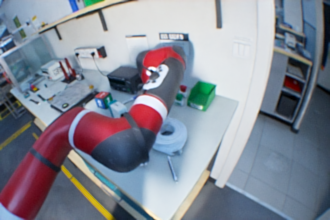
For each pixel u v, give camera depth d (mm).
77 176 1803
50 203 1637
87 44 1372
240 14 431
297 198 776
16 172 336
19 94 1832
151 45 914
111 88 1136
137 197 540
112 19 975
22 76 2683
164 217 461
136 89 1000
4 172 2244
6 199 308
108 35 1113
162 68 407
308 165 868
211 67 717
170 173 564
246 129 742
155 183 556
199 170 532
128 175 615
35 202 331
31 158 341
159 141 616
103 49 1237
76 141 358
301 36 776
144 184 567
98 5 667
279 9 1234
